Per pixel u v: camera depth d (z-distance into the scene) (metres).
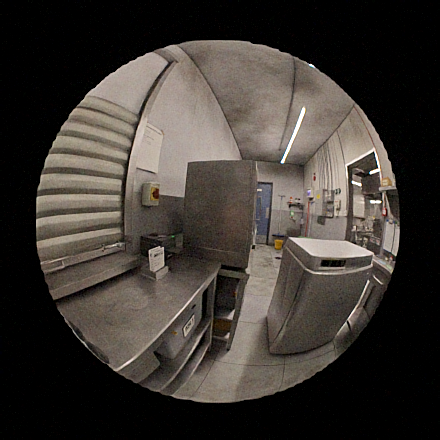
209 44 0.316
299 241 0.989
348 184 1.483
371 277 0.492
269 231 4.593
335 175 1.928
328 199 2.192
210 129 1.562
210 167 0.759
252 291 1.884
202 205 0.790
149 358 0.171
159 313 0.301
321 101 0.944
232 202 0.742
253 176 0.701
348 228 1.545
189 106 0.990
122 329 0.195
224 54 0.561
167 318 0.288
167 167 0.917
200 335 0.569
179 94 0.793
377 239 1.668
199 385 0.382
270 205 4.519
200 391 0.300
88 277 0.276
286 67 0.563
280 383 0.281
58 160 0.165
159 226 0.915
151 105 0.536
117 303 0.284
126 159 0.534
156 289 0.417
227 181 0.740
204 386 0.375
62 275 0.192
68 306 0.129
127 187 0.560
